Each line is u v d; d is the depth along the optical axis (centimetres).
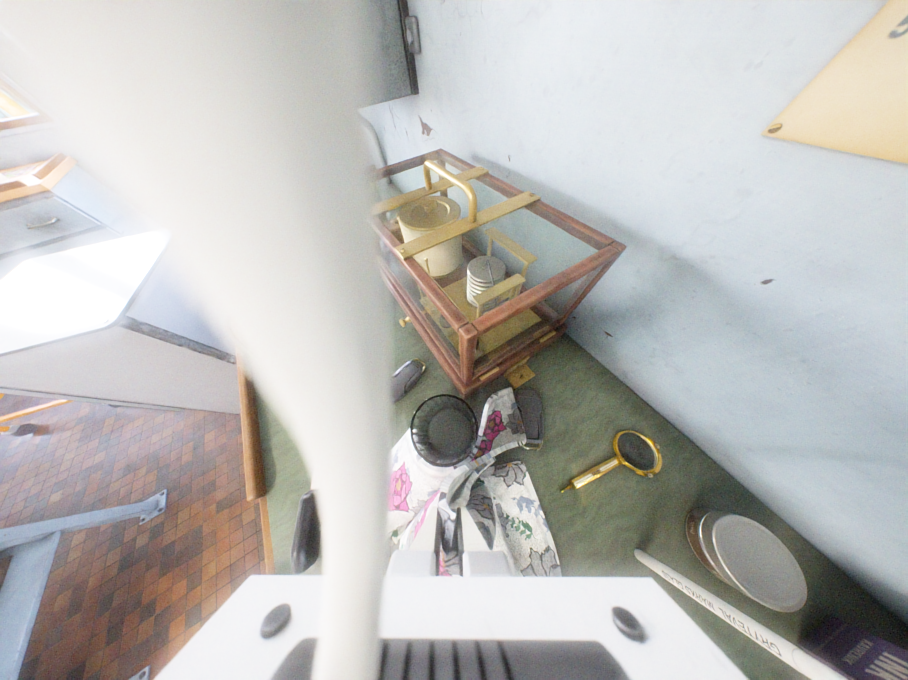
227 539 91.7
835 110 10.1
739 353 17.9
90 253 64.5
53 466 113.3
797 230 12.8
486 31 21.6
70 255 64.8
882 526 16.1
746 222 14.2
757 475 21.7
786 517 21.4
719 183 14.3
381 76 31.6
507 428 27.1
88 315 49.7
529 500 23.7
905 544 15.6
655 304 21.5
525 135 23.8
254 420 30.5
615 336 27.5
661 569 18.3
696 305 18.7
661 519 22.4
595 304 27.5
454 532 9.6
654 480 24.1
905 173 9.7
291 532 24.1
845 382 14.1
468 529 9.3
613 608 5.3
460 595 5.8
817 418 16.1
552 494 24.1
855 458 15.5
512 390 28.4
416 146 44.7
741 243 14.8
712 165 14.1
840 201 11.3
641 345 25.1
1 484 110.6
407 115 41.6
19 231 102.2
